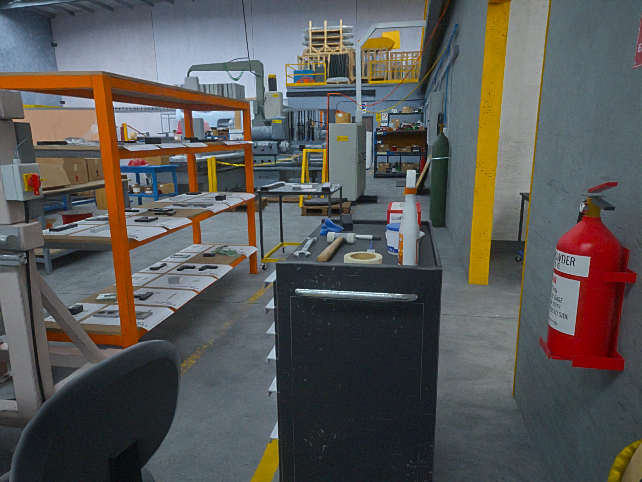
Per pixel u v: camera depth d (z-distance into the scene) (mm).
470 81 4699
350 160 8770
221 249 4380
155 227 2814
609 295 1226
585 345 1254
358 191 9126
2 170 1771
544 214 1984
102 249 2501
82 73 2296
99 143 2570
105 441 926
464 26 5500
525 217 5192
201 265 3891
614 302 1246
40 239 1900
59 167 4854
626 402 1226
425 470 1398
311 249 1564
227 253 4264
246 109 4292
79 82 2304
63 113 9273
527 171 5085
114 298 3097
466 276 4458
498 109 3894
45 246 2559
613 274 1196
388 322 1315
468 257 4356
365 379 1366
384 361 1343
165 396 1077
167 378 1066
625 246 1251
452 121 6571
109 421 922
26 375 1963
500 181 5156
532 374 2098
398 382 1349
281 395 1432
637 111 1216
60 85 2326
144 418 1024
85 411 855
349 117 9418
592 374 1442
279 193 4519
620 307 1260
